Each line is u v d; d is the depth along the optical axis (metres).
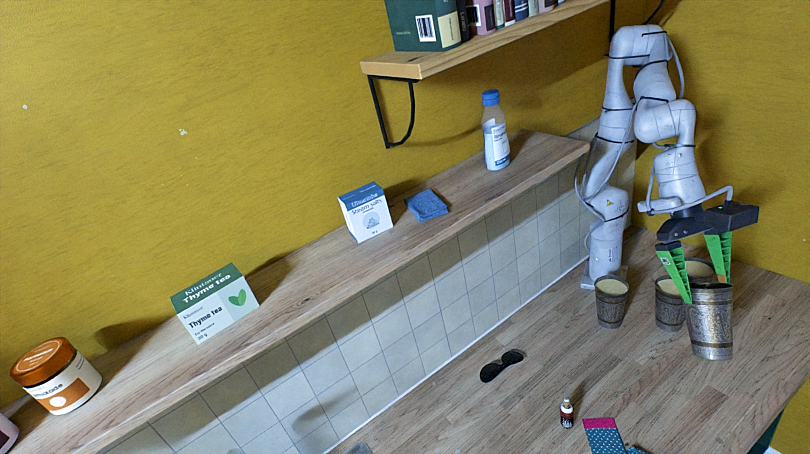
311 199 0.837
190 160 0.693
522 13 0.731
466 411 1.098
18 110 0.561
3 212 0.589
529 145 0.991
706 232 0.858
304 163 0.803
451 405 1.123
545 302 1.346
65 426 0.598
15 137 0.569
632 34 0.992
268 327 0.669
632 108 1.055
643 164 1.414
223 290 0.674
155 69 0.625
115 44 0.590
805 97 0.999
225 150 0.718
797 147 1.053
